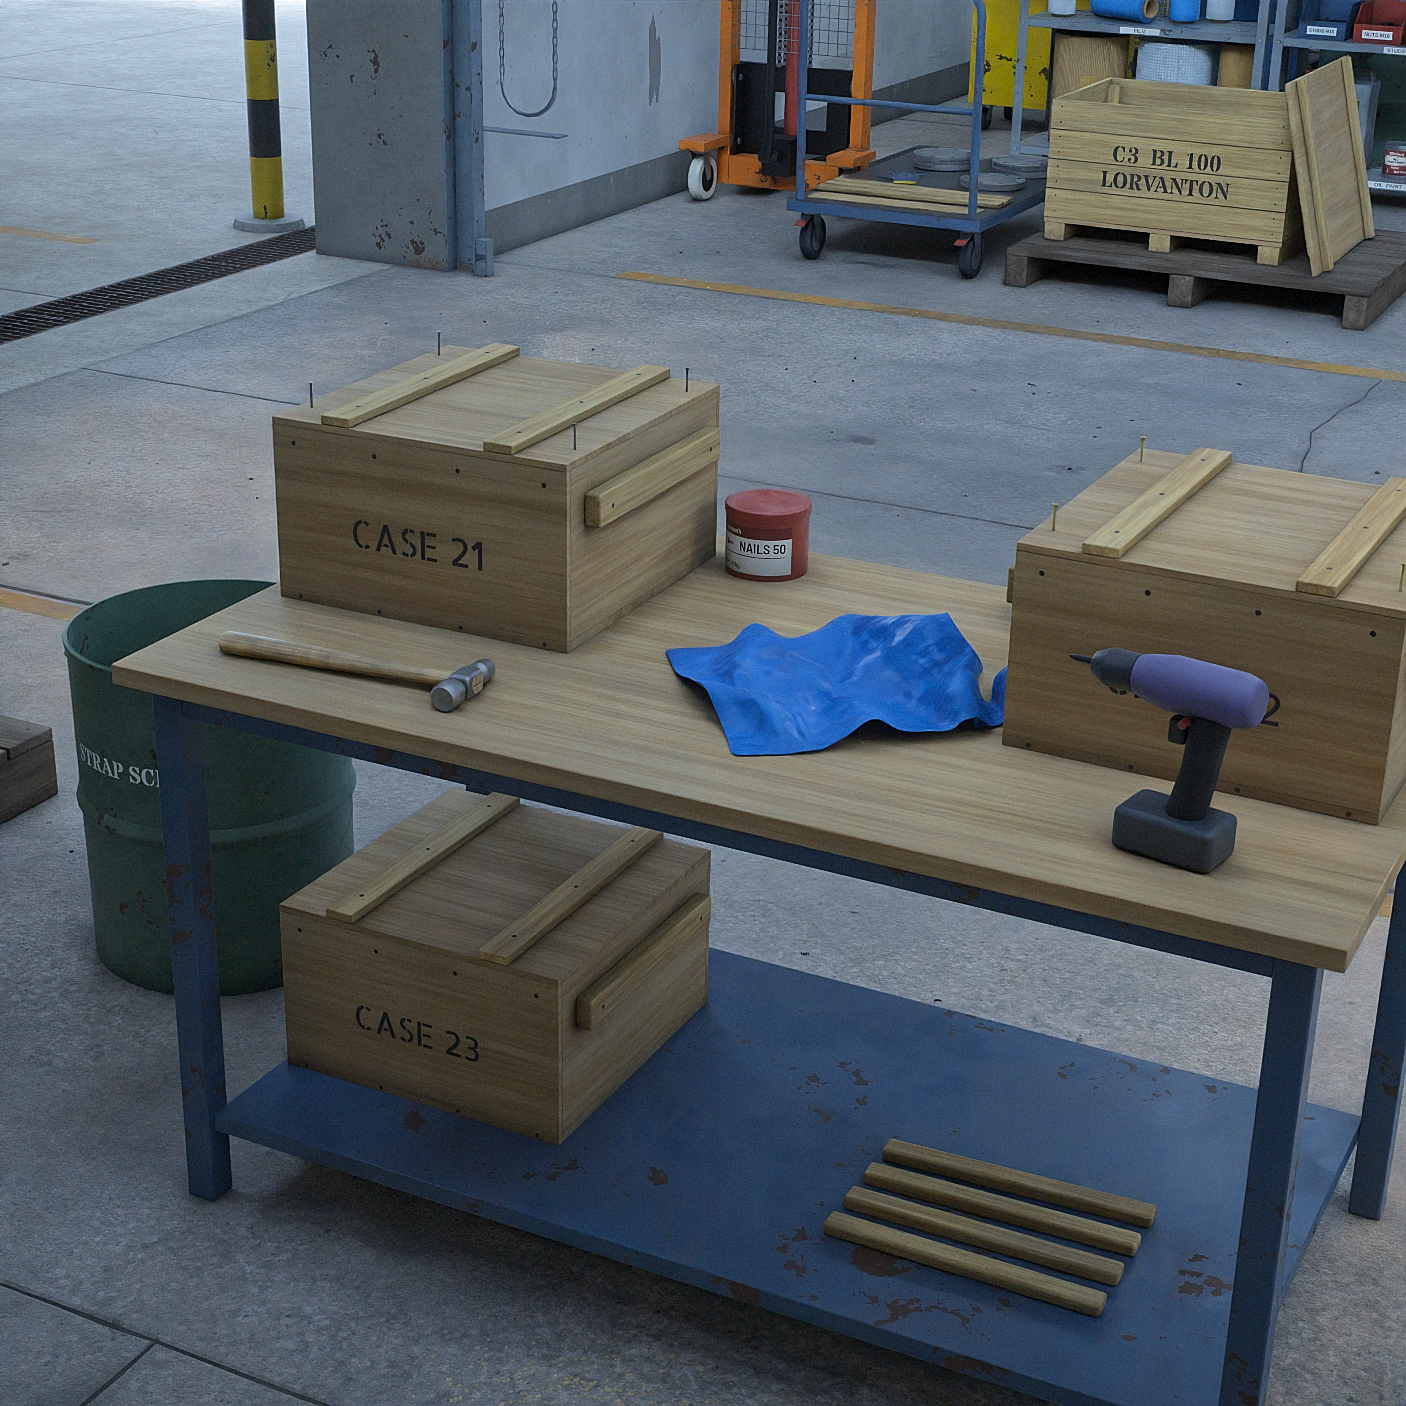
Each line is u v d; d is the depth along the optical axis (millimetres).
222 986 3452
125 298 7483
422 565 2815
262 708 2628
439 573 2808
